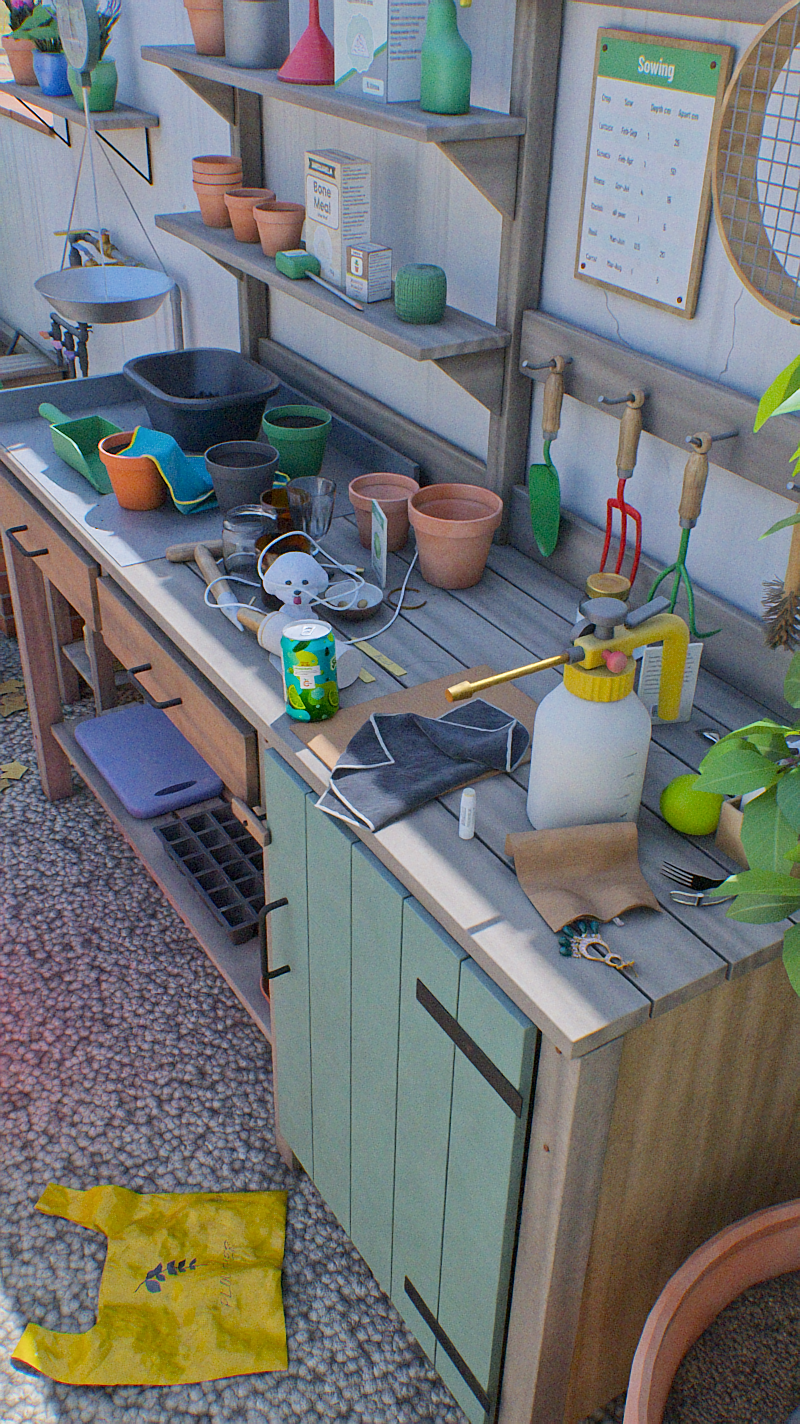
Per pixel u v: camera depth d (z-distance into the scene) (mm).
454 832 1407
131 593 1898
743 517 1624
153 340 3154
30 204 3661
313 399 2457
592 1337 1536
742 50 1434
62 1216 1969
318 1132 1812
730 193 1351
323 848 1507
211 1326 1810
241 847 2361
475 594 1885
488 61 1804
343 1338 1816
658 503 1752
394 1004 1454
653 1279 1554
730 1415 1318
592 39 1623
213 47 2164
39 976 2393
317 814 1494
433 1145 1469
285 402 2479
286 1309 1850
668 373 1614
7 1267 1896
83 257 3413
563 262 1784
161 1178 2029
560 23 1650
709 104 1475
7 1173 2031
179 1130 2107
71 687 3166
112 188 3108
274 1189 2017
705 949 1261
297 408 2254
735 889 864
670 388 1618
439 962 1323
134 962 2430
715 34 1460
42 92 2998
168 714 1880
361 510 1957
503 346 1843
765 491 1581
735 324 1549
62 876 2634
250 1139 2096
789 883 875
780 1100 1510
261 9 2001
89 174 3211
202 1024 2303
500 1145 1318
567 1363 1481
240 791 1705
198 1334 1807
